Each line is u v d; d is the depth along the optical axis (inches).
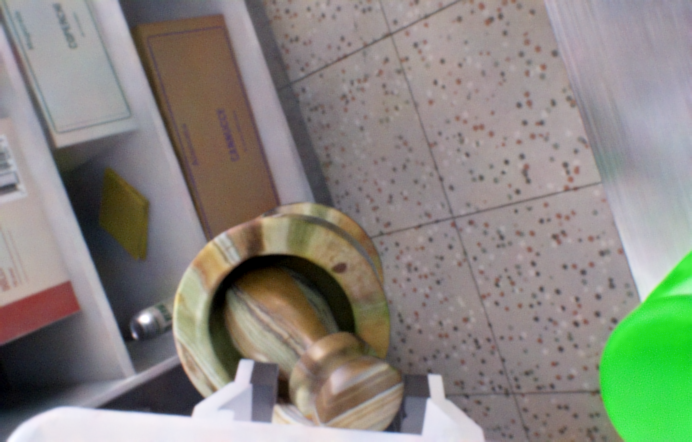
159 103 60.01
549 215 55.47
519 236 57.69
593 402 57.73
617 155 14.37
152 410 50.34
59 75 54.08
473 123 57.42
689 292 11.24
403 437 9.39
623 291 53.40
